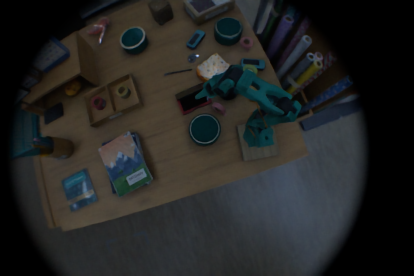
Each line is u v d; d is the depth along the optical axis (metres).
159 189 0.626
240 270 1.256
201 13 0.619
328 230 1.202
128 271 1.349
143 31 0.641
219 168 0.609
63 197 0.667
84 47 0.635
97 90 0.658
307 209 1.241
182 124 0.638
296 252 1.219
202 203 1.336
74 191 0.655
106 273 1.368
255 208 1.289
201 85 0.593
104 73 0.696
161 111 0.652
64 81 0.571
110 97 0.648
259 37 0.994
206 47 0.656
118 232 1.388
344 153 1.241
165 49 0.674
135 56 0.686
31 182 1.533
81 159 0.672
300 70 0.614
